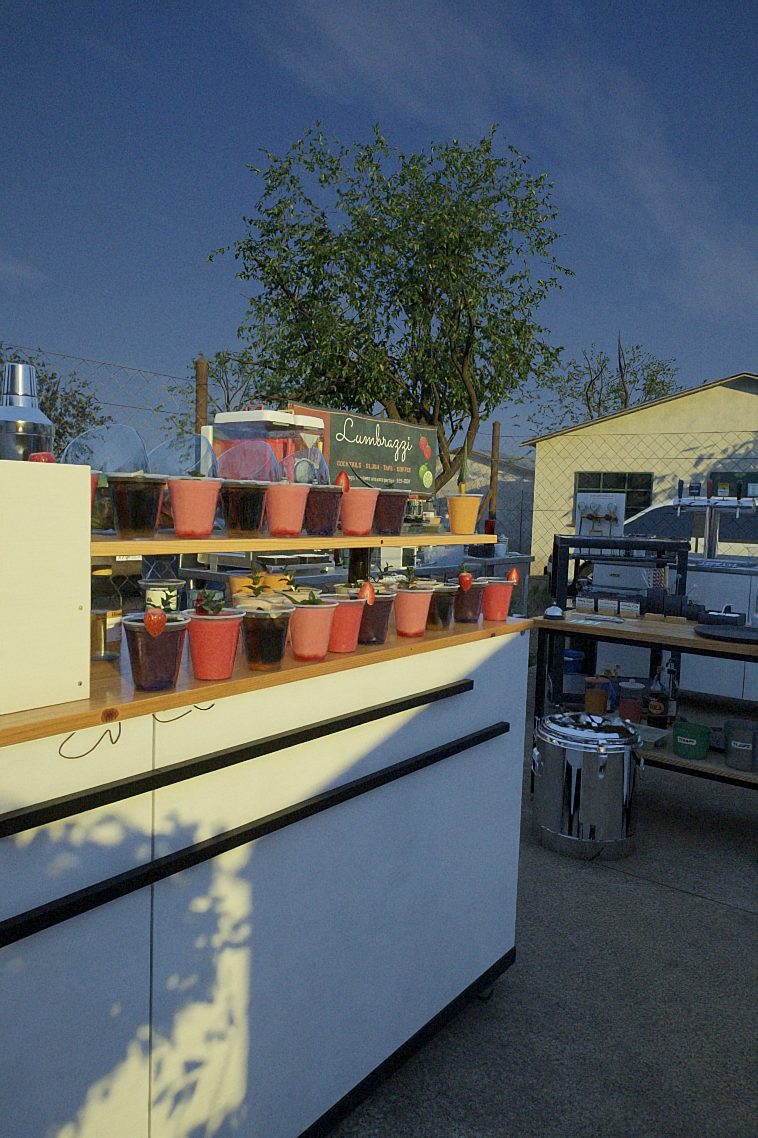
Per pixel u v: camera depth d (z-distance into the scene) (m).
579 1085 1.641
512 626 1.814
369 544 1.551
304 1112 1.358
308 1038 1.351
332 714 1.337
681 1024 1.849
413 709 1.530
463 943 1.757
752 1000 1.950
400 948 1.557
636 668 4.991
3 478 0.909
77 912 0.954
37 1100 0.952
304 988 1.333
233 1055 1.211
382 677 1.442
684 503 5.155
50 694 0.976
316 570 3.953
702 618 3.184
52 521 0.961
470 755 1.719
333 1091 1.418
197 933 1.134
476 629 1.715
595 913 2.348
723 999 1.950
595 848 2.696
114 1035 1.034
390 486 1.692
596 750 2.671
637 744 2.733
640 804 3.243
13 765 0.897
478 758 1.748
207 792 1.130
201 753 1.115
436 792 1.619
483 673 1.737
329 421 4.659
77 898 0.955
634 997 1.946
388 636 1.584
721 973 2.061
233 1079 1.215
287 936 1.289
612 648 5.083
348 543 1.500
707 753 2.913
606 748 2.670
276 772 1.239
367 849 1.445
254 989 1.237
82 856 0.976
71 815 0.938
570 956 2.115
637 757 2.738
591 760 2.675
